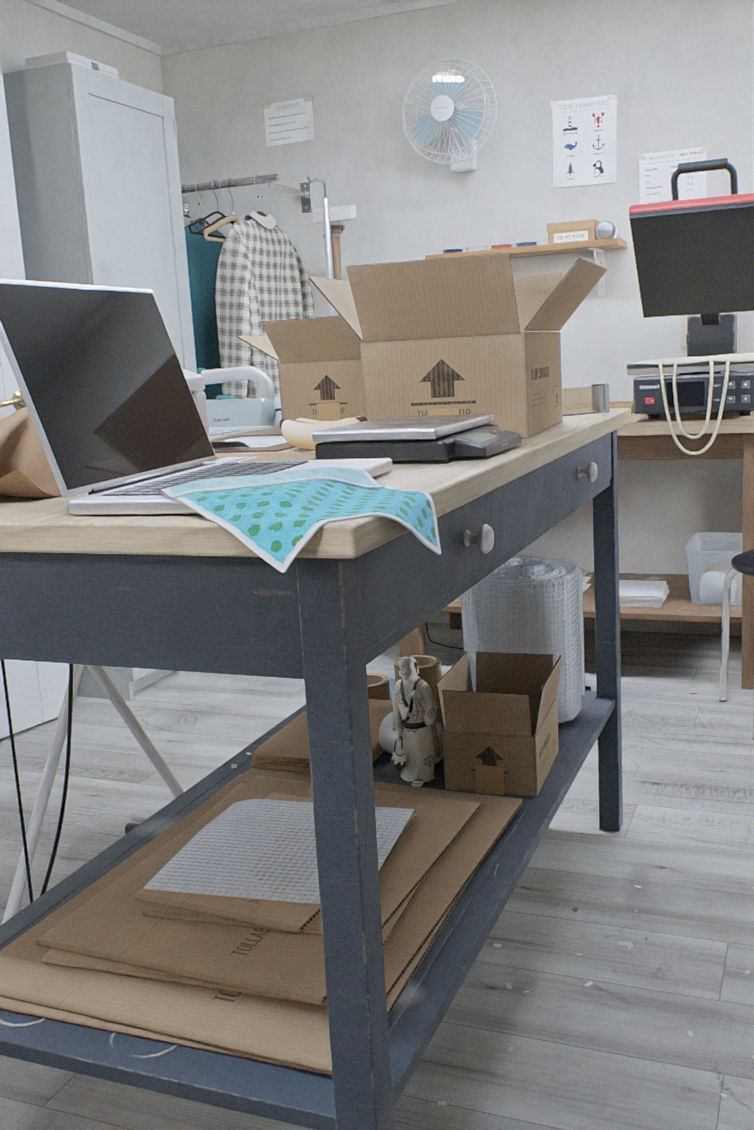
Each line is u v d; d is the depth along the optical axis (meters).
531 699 1.999
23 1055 1.223
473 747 1.830
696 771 2.642
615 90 3.622
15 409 3.102
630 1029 1.671
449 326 1.636
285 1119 1.102
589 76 3.644
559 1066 1.595
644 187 3.645
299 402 2.111
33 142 3.191
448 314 1.623
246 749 2.110
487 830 1.661
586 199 3.723
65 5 3.650
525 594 2.037
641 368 3.138
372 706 2.212
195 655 1.036
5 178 3.031
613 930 1.953
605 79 3.627
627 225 3.690
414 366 1.675
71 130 3.137
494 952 1.904
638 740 2.867
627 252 3.706
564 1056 1.616
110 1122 1.530
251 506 0.974
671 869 2.164
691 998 1.740
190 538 0.975
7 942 1.444
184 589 1.027
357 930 1.019
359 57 3.918
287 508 0.967
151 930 1.391
